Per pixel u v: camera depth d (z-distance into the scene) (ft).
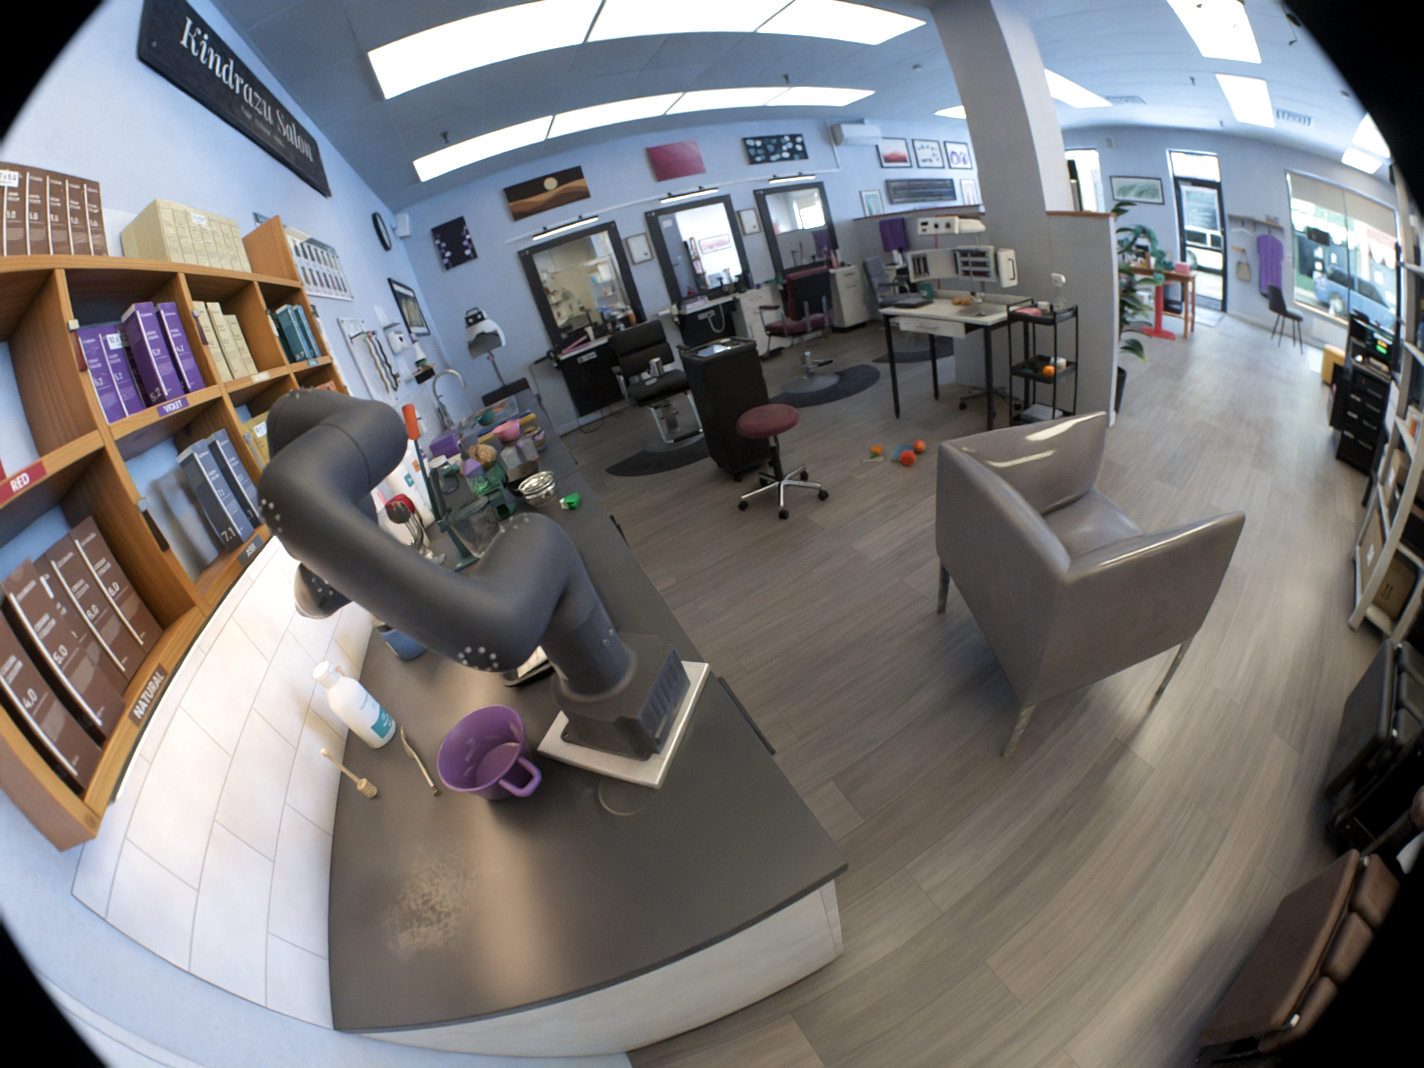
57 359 0.453
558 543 1.376
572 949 1.076
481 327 12.159
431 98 5.721
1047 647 2.726
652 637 1.799
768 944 1.347
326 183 4.589
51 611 0.391
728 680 5.650
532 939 1.116
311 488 0.887
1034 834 2.935
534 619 1.150
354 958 1.012
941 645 5.072
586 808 1.534
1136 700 3.410
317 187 4.267
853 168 16.557
